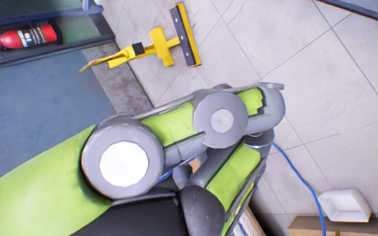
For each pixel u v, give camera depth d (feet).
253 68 3.385
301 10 2.592
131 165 0.214
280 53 2.980
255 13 3.021
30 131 4.884
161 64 5.209
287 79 3.049
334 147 2.933
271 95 0.254
